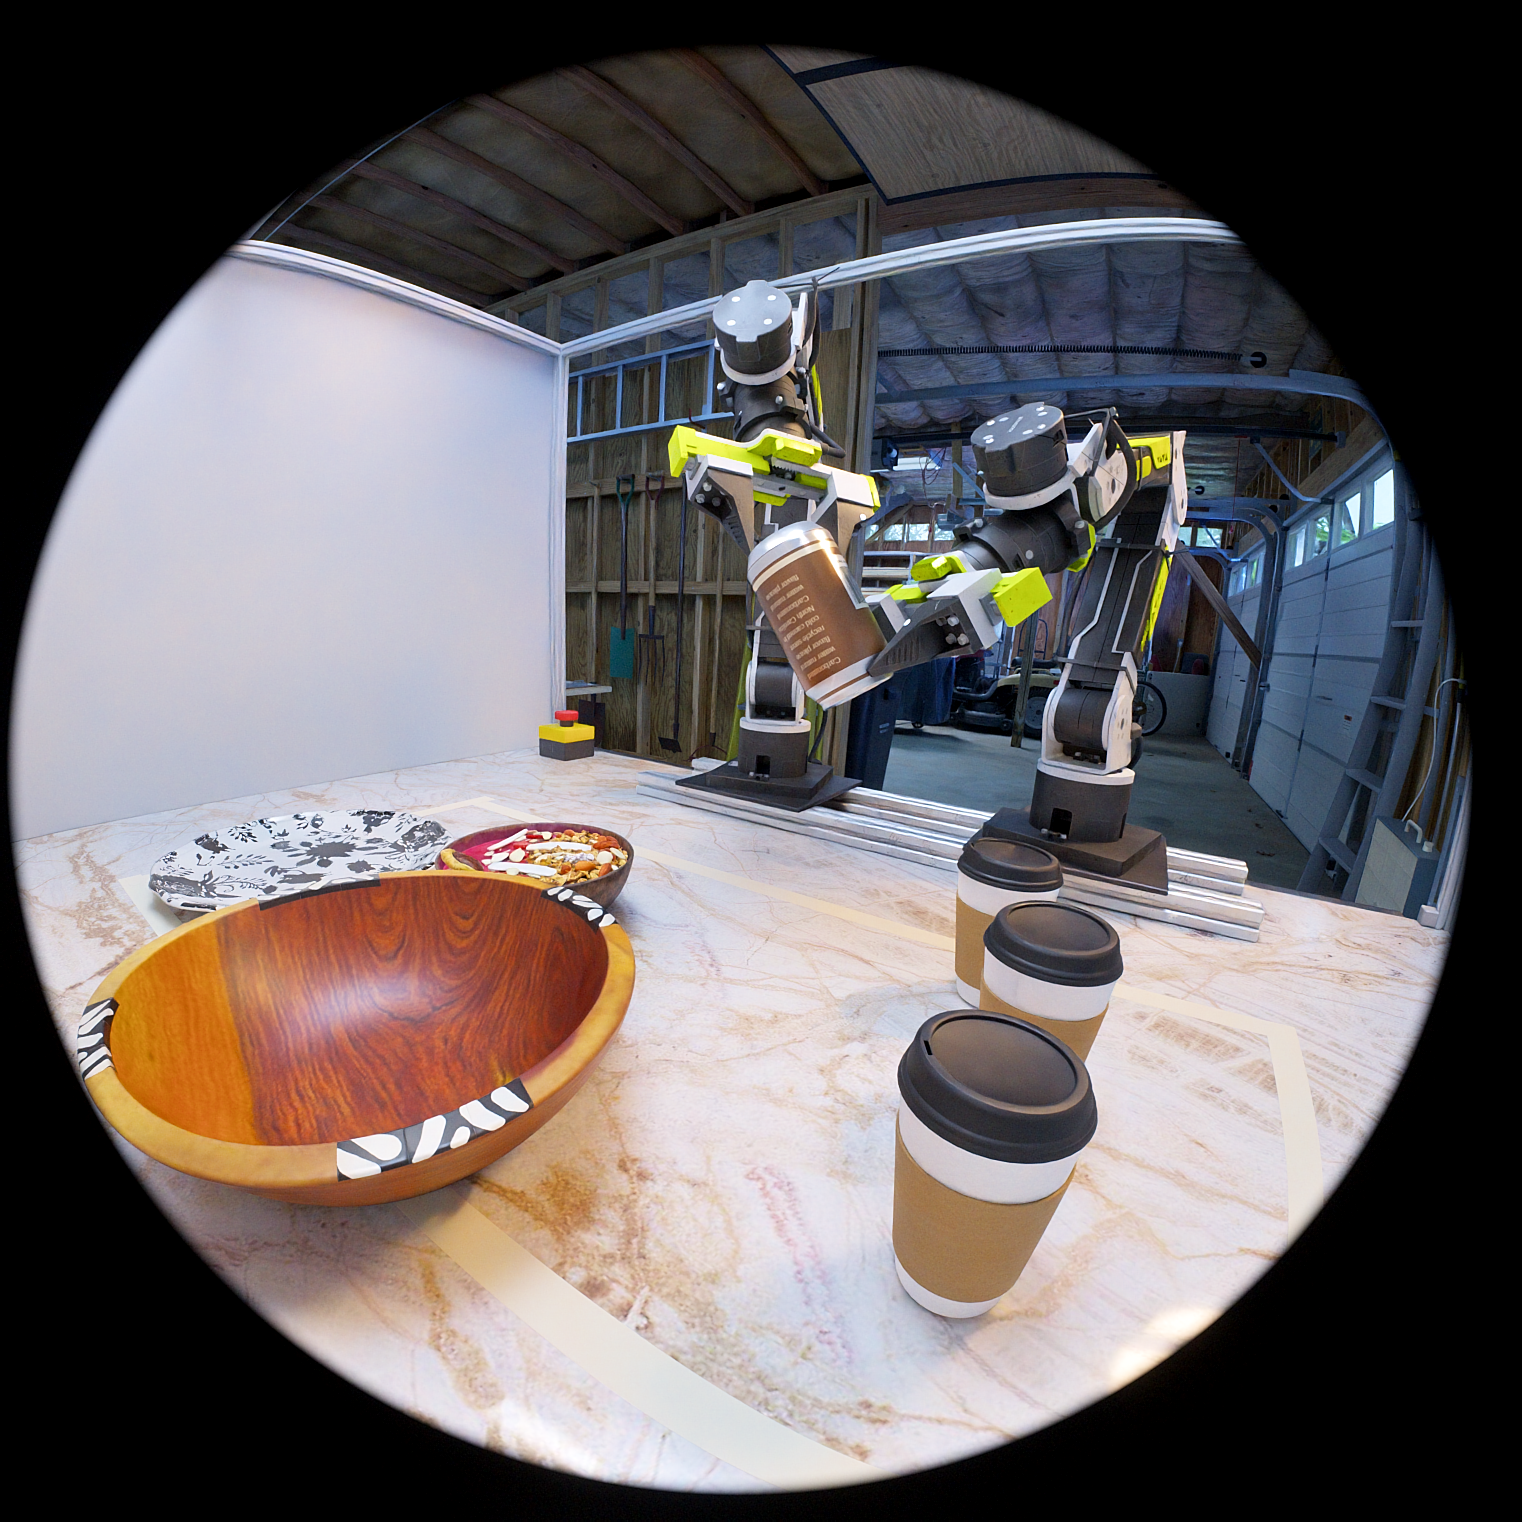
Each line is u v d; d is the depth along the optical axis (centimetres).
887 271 73.1
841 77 127.1
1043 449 39.0
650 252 319.2
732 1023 38.7
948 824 77.8
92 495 56.3
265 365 69.2
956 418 554.0
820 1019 39.5
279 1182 16.4
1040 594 36.7
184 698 69.8
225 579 71.3
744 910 54.3
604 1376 18.2
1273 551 488.9
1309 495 399.1
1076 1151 17.7
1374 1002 40.1
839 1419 17.1
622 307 389.6
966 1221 18.6
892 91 130.8
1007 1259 19.0
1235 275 267.0
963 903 40.4
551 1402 17.1
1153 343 367.2
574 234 311.1
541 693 116.4
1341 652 299.6
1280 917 55.7
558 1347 19.1
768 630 77.5
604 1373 18.3
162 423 61.0
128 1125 16.7
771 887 59.3
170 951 28.0
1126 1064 35.4
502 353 96.6
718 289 307.4
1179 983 44.4
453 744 103.0
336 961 35.3
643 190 275.5
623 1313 20.7
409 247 312.3
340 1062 30.5
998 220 263.8
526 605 110.3
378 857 59.3
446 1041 33.1
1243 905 51.2
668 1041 36.7
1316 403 384.1
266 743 78.9
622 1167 27.5
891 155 160.1
